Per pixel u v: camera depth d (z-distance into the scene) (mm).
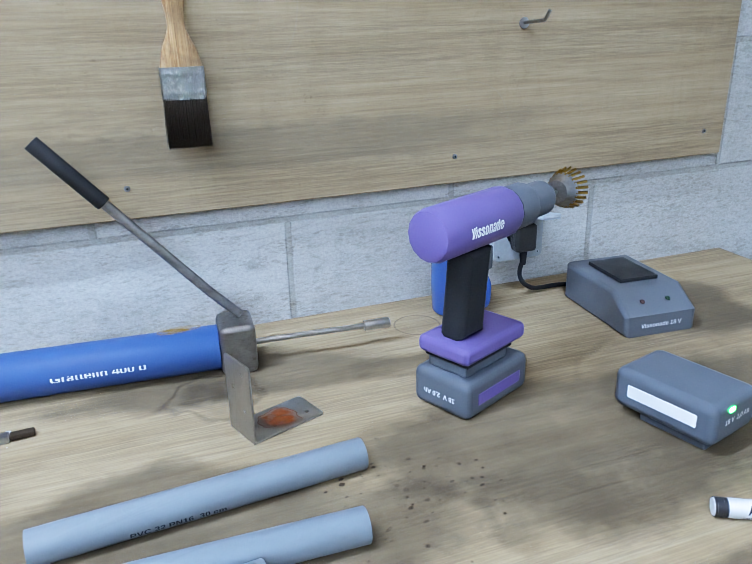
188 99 843
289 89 924
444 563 582
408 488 673
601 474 687
